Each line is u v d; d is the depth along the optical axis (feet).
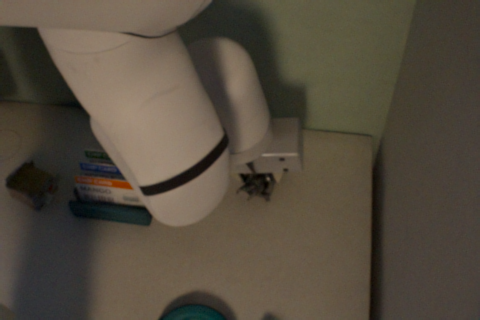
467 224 1.183
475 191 1.153
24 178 2.363
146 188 1.324
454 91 1.401
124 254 2.249
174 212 1.457
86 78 1.160
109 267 2.212
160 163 1.282
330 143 2.602
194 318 2.046
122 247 2.269
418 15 1.964
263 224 2.337
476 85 1.213
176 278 2.185
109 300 2.123
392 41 2.203
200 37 2.329
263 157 1.989
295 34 2.250
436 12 1.671
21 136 2.639
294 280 2.178
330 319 2.076
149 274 2.194
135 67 1.163
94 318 2.075
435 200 1.494
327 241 2.285
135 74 1.176
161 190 1.330
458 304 1.167
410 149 1.920
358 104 2.505
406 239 1.819
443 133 1.481
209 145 1.340
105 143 1.600
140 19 0.756
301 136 2.071
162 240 2.290
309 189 2.444
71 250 2.257
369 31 2.183
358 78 2.385
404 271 1.784
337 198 2.414
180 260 2.234
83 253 2.249
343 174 2.493
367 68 2.334
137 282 2.172
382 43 2.219
